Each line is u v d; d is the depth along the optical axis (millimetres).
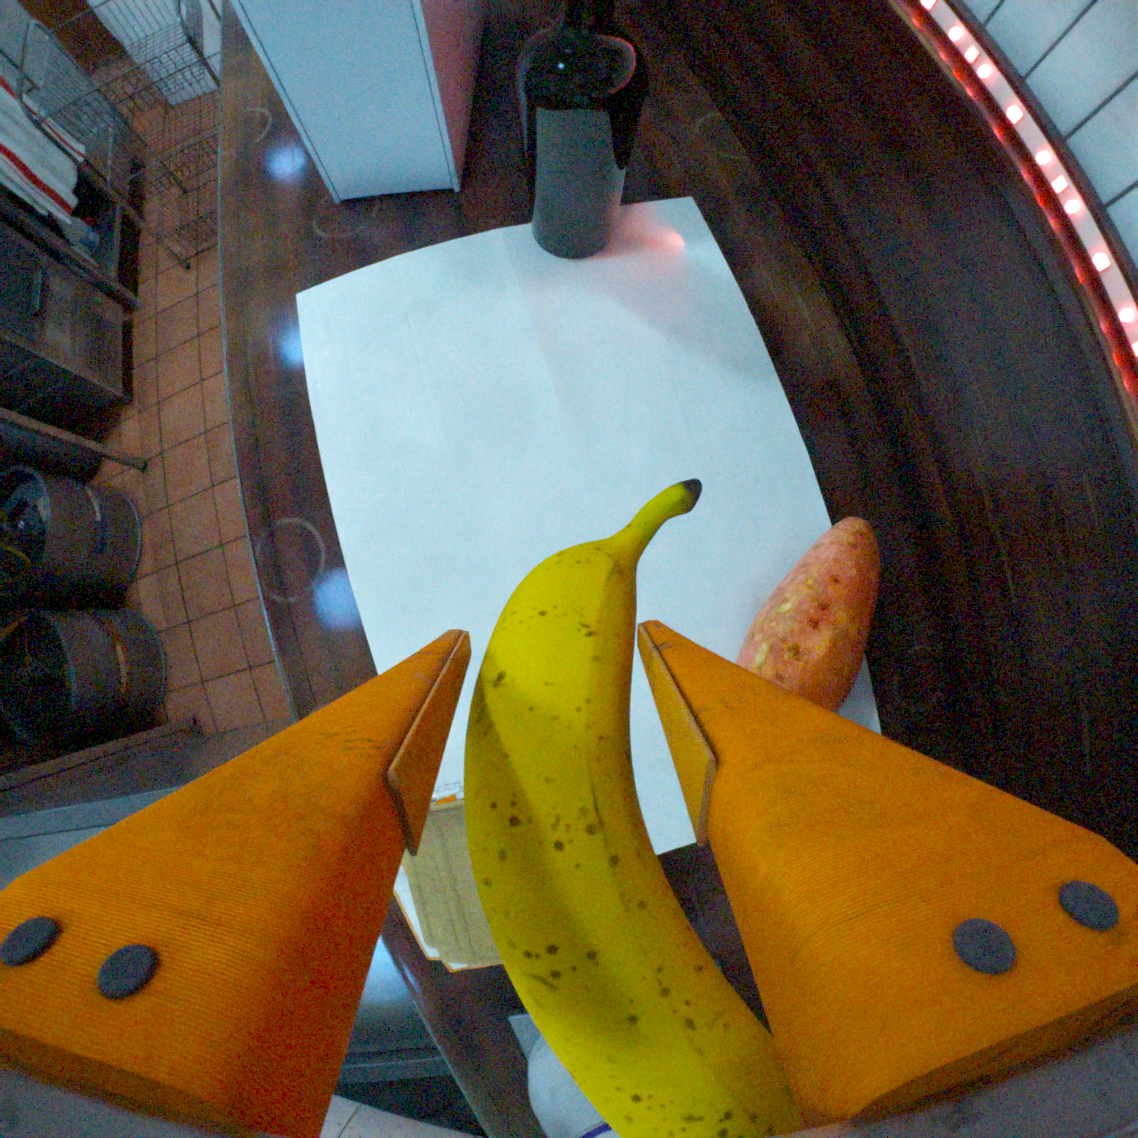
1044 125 160
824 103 287
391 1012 558
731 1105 51
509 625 101
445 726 80
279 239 393
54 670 1022
